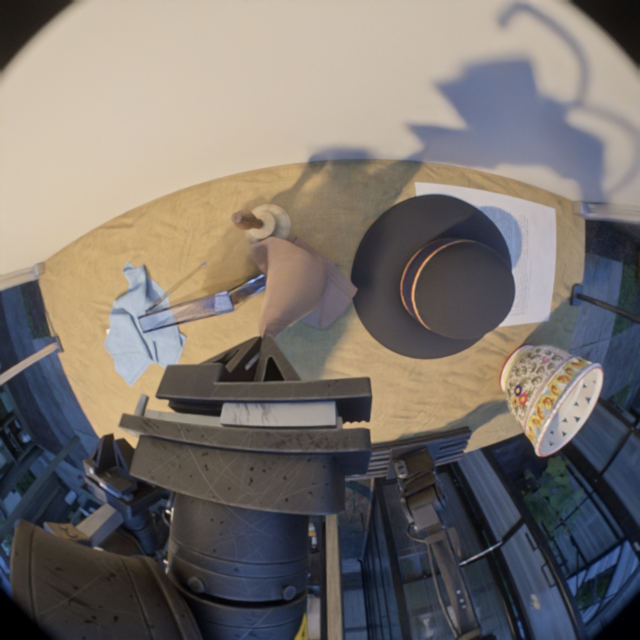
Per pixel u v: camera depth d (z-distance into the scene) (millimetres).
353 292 408
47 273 375
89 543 81
